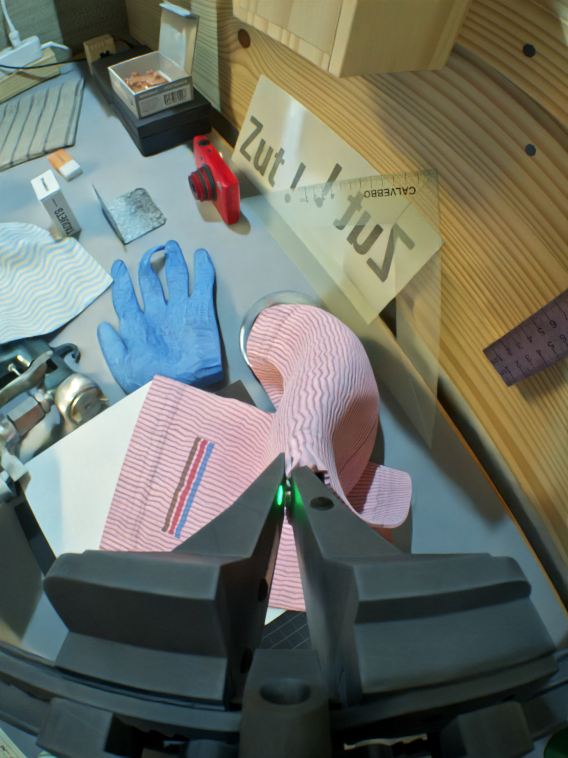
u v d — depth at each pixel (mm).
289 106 292
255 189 373
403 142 220
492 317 238
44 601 221
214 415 239
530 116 136
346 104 240
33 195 347
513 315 220
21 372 280
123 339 276
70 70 453
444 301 275
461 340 280
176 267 326
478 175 187
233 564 54
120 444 225
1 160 355
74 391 239
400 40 116
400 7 99
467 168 191
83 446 221
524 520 338
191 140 394
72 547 198
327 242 329
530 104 131
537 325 170
